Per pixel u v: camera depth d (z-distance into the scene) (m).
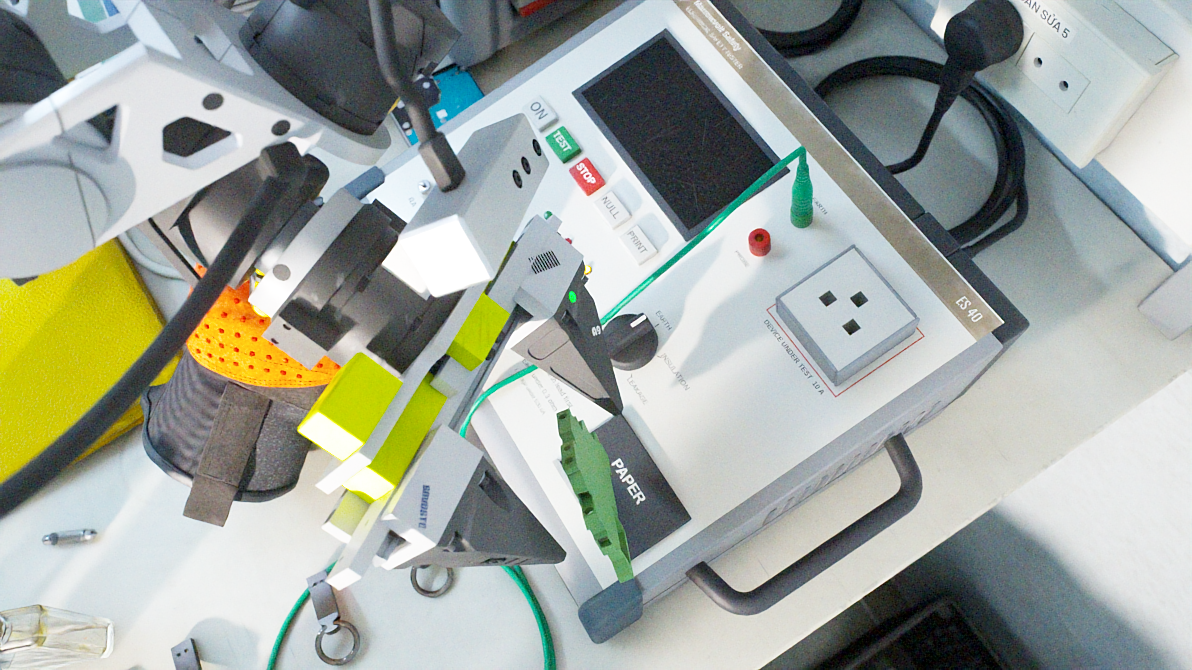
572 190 0.515
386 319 0.328
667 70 0.526
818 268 0.445
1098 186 0.603
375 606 0.503
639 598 0.432
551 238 0.404
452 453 0.323
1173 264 0.581
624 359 0.465
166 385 0.494
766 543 0.510
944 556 1.150
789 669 1.317
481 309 0.346
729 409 0.455
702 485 0.445
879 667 1.314
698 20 0.534
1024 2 0.449
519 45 0.675
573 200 0.512
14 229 0.239
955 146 0.620
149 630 0.502
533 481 0.464
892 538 0.508
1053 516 0.868
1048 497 0.858
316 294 0.319
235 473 0.484
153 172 0.258
